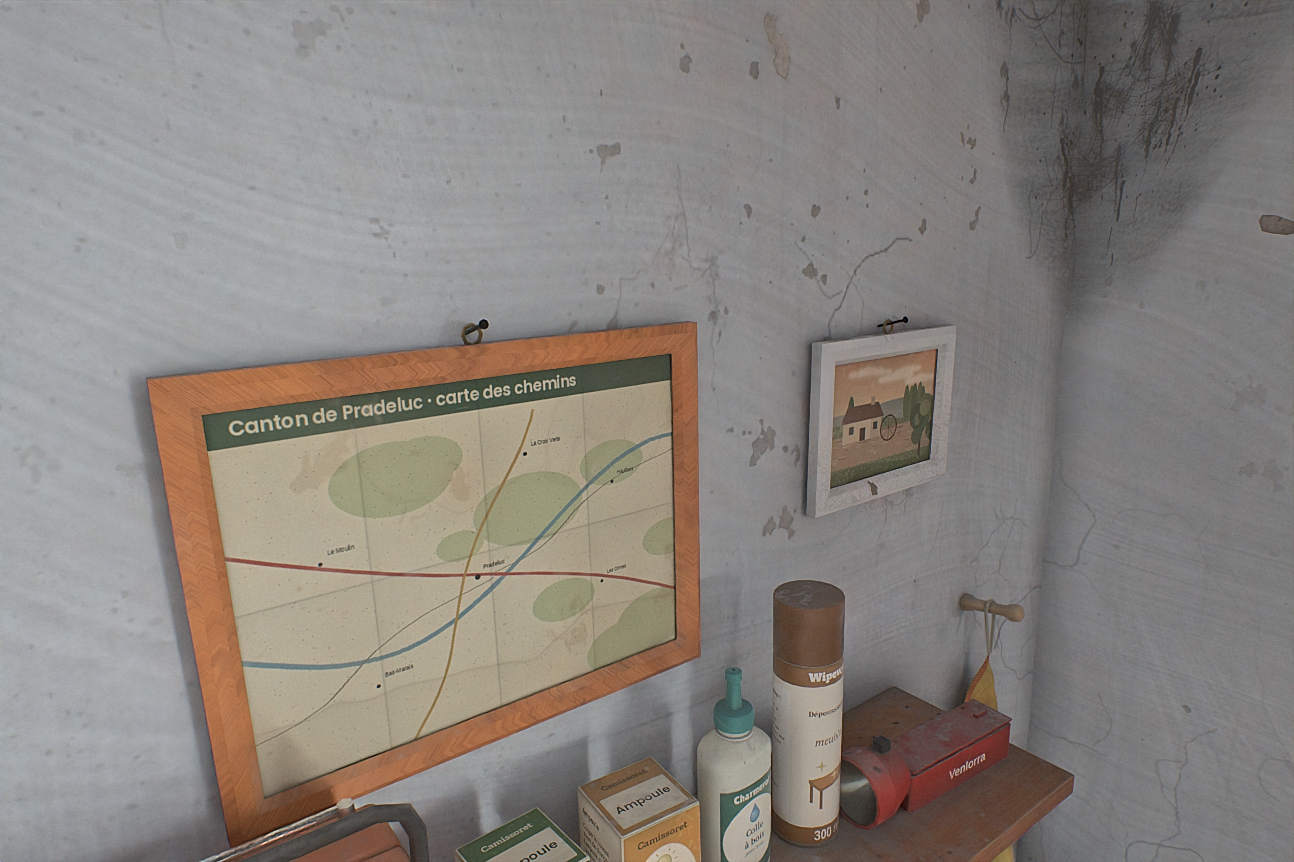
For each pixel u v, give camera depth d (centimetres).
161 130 40.5
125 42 39.1
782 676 62.9
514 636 56.8
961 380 87.1
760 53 62.8
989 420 91.9
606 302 58.2
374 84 46.3
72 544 41.3
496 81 50.6
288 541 46.4
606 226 57.1
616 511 60.3
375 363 46.7
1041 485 101.6
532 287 54.5
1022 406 95.7
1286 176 78.2
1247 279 82.2
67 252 39.1
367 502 48.8
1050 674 107.0
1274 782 87.3
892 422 78.9
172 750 45.8
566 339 54.2
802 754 63.3
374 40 45.9
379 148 47.1
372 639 50.5
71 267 39.3
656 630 64.8
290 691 48.0
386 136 47.2
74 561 41.4
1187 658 92.7
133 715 44.3
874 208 73.8
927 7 73.5
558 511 57.2
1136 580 96.1
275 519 45.8
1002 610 90.3
